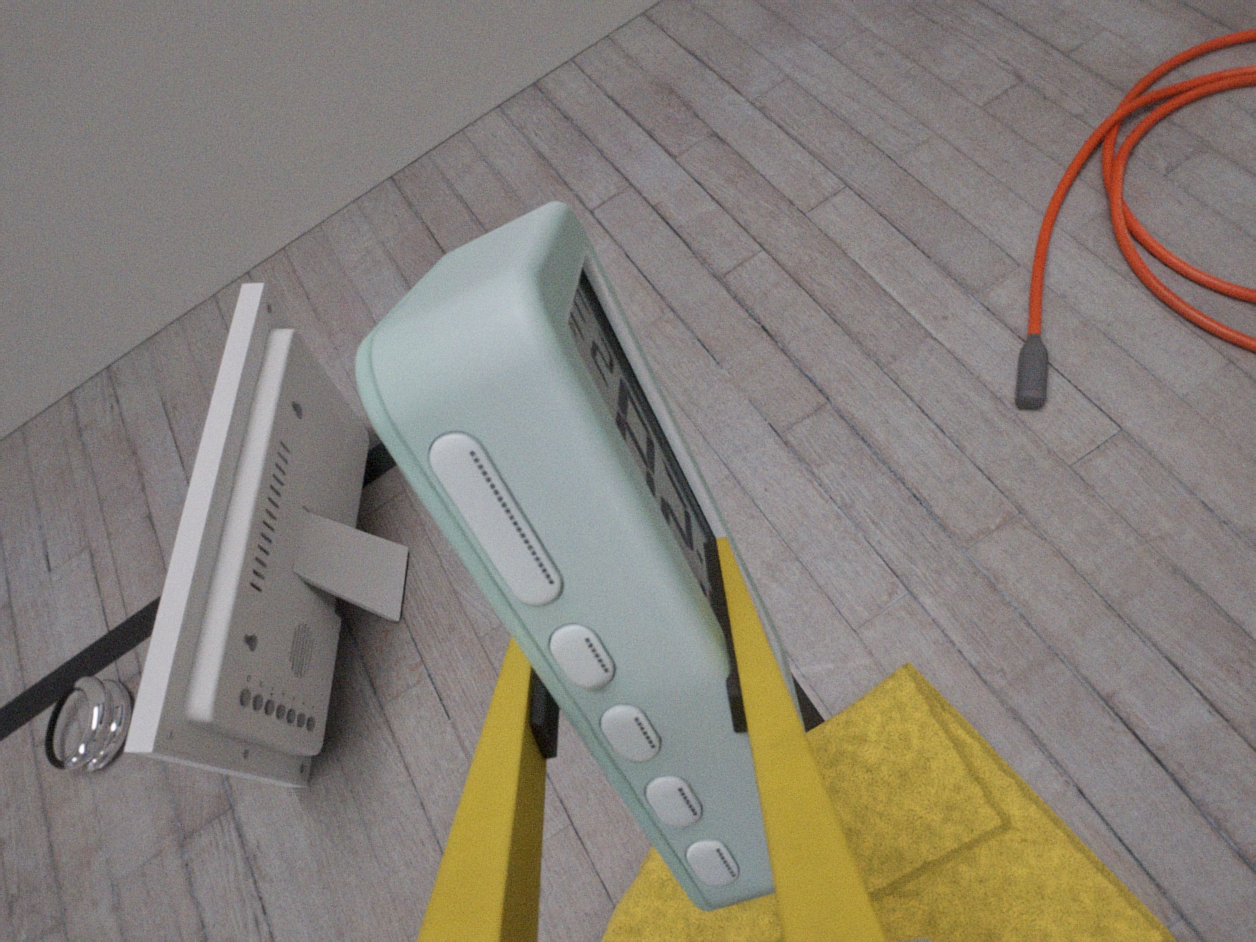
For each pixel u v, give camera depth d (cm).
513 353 8.9
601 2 62.4
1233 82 47.6
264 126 56.3
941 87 53.8
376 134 61.0
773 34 60.0
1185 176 46.4
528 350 8.9
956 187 50.1
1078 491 40.6
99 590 54.0
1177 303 42.7
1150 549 38.6
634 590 10.3
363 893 41.2
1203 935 31.9
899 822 36.1
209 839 44.5
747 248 52.2
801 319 48.9
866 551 42.1
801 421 46.1
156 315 62.4
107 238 56.2
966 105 52.7
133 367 62.5
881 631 40.2
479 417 9.2
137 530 55.4
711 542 13.4
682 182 56.0
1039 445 42.1
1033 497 41.0
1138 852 33.7
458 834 9.5
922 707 37.9
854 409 45.6
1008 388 43.8
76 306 58.5
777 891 8.3
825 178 53.0
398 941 39.8
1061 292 45.4
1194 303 43.1
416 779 43.0
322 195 62.3
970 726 37.2
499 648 45.0
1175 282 43.9
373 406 9.2
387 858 41.6
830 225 51.3
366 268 60.4
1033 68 52.6
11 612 55.3
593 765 41.0
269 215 61.3
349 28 54.4
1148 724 35.6
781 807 9.1
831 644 40.6
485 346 8.9
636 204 56.2
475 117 64.1
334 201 63.2
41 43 46.1
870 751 37.6
